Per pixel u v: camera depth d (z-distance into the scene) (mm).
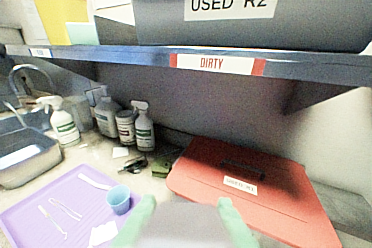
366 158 407
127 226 103
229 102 524
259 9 174
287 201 334
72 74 888
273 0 164
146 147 648
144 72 638
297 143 477
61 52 359
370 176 420
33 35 905
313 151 465
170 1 214
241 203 326
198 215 53
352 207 411
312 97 301
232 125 557
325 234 270
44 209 387
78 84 904
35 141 650
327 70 155
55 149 533
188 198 338
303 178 402
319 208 319
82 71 717
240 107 514
